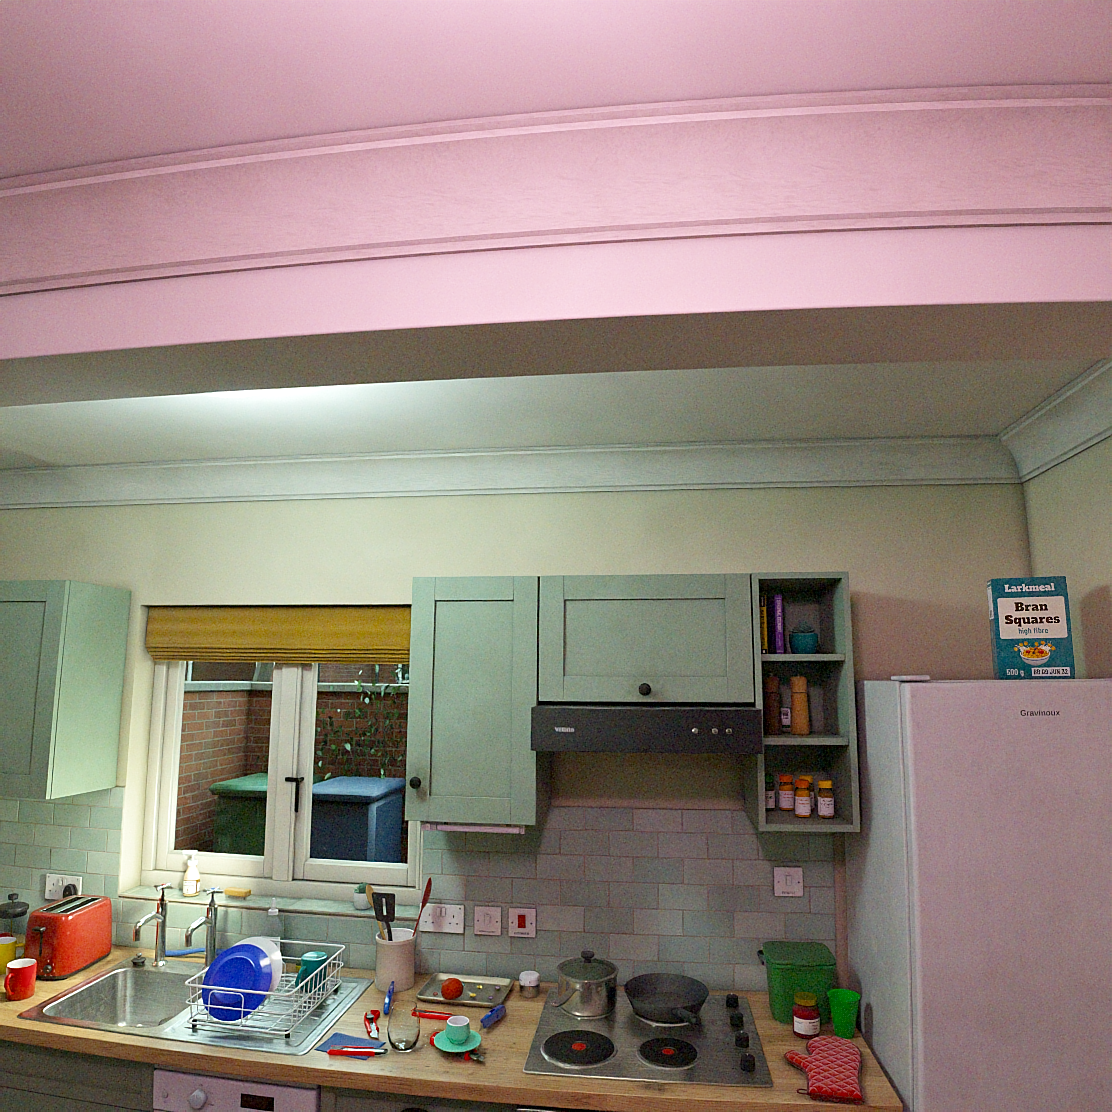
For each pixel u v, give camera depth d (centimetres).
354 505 259.1
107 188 107.4
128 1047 176.7
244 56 86.3
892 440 227.9
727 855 224.4
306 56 86.6
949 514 233.3
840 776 205.8
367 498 258.9
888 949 175.8
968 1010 152.9
